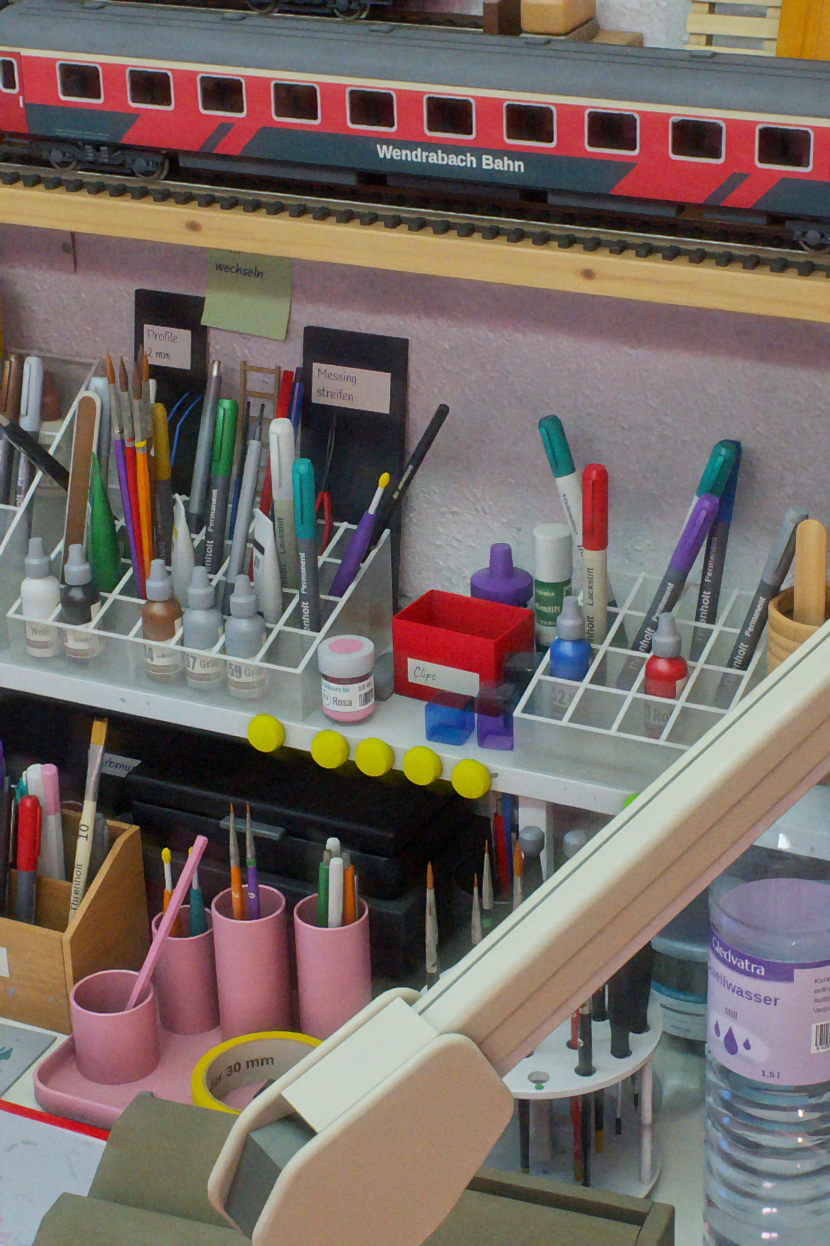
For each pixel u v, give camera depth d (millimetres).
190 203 1514
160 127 1494
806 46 1420
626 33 1504
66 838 1742
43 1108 1619
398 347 1661
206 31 1469
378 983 1690
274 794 1690
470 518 1698
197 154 1495
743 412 1580
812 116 1316
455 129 1460
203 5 1594
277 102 1467
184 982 1667
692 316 1570
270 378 1725
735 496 1605
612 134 1419
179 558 1641
